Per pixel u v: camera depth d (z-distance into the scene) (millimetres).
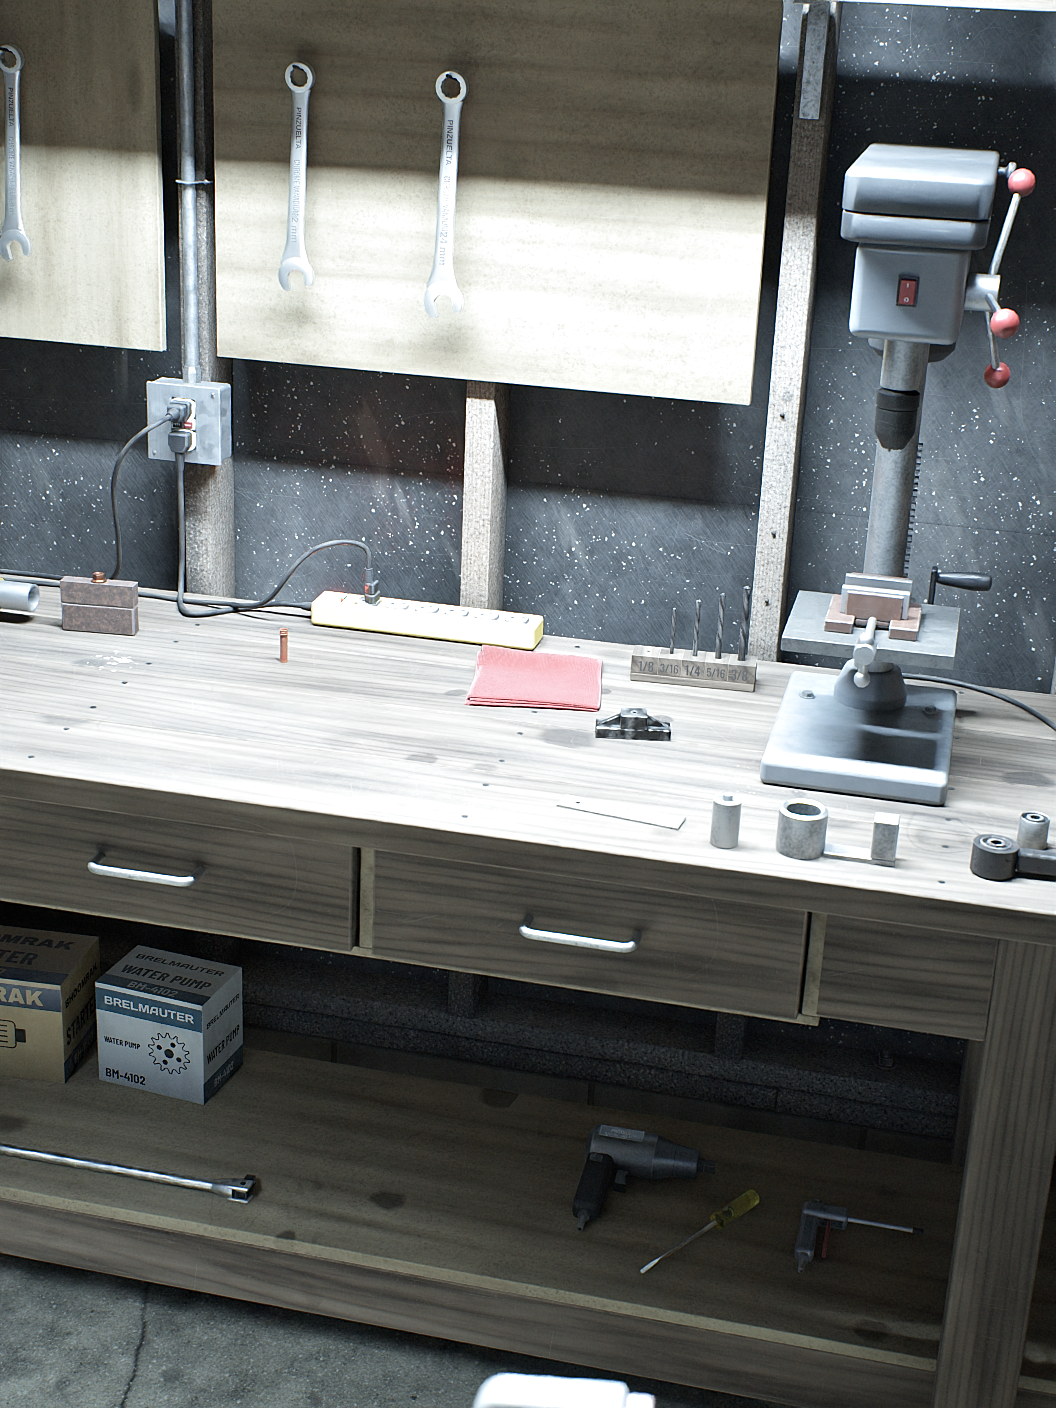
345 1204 2599
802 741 2320
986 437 2620
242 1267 2557
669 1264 2510
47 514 2977
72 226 2699
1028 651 2701
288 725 2385
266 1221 2558
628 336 2574
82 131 2651
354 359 2671
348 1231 2546
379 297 2634
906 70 2486
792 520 2681
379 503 2848
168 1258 2580
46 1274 2817
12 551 3013
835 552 2716
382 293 2631
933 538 2679
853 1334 2398
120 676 2514
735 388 2565
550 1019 3009
